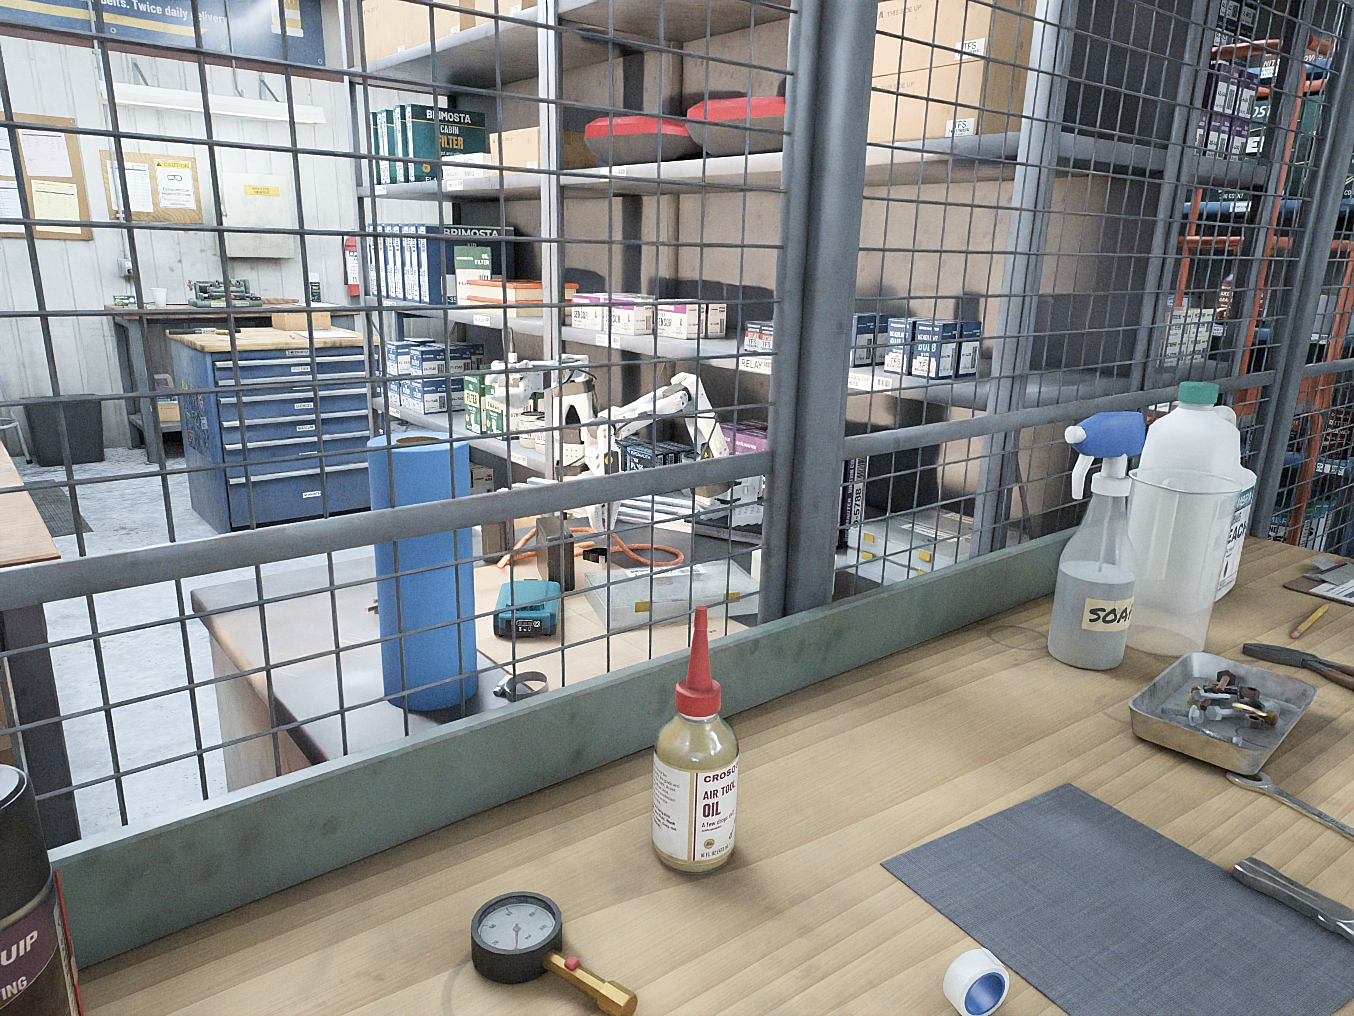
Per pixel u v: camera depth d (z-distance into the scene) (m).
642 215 2.445
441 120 2.717
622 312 2.005
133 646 3.139
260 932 0.619
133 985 0.574
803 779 0.811
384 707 0.931
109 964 0.590
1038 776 0.826
